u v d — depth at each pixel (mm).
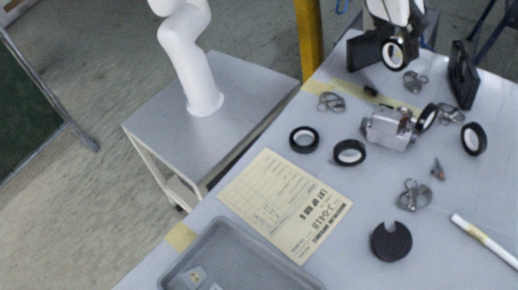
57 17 4555
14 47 1579
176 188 1314
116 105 2285
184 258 518
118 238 1545
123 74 2528
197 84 879
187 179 843
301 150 556
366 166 483
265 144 617
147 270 556
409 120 433
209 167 823
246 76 982
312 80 663
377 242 381
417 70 536
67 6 4741
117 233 1567
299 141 583
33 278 1601
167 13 732
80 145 2167
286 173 553
